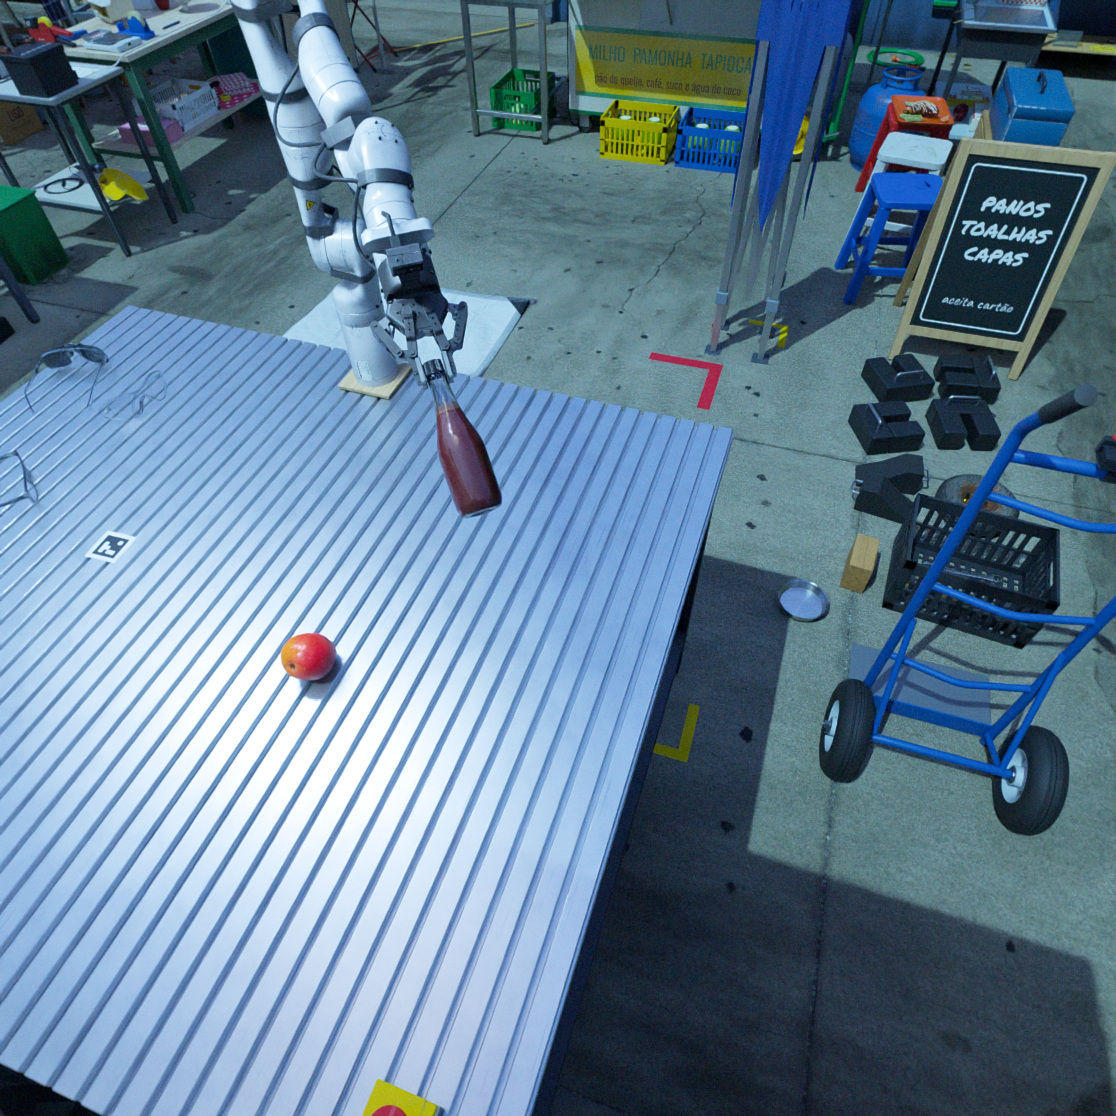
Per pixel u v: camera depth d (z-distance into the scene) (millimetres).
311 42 979
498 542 1269
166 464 1410
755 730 1991
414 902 895
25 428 1486
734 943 1656
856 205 3963
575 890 901
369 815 965
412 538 1278
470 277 3541
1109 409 2835
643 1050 1529
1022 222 2670
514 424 1473
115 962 857
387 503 1333
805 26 2182
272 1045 802
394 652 1127
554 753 1029
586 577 1216
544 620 1161
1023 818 1677
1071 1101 1464
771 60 2274
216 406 1522
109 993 844
